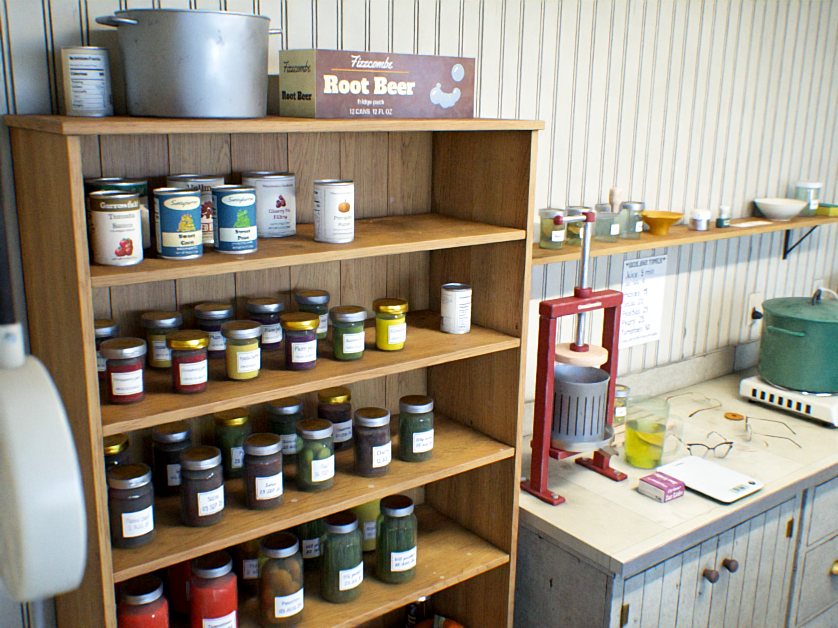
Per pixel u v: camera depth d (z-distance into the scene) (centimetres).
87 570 146.9
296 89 162.4
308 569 193.8
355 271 198.3
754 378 278.3
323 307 184.7
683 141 265.7
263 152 178.0
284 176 166.3
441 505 221.3
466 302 190.3
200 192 156.9
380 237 170.2
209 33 137.1
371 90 165.4
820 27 299.3
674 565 199.8
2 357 61.3
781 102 294.1
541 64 223.1
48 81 152.1
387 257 203.1
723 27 266.1
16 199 153.2
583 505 205.2
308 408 198.2
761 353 274.2
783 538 230.7
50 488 57.3
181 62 137.4
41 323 149.4
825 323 255.1
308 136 183.6
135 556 146.7
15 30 147.2
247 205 148.9
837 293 347.3
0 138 149.3
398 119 163.6
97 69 143.1
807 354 259.5
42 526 57.1
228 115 142.4
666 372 282.5
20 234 153.0
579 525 195.5
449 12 201.9
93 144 157.0
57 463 57.8
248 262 144.7
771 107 291.1
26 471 56.7
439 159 203.1
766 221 285.5
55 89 153.4
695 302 287.6
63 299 135.7
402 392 214.5
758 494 212.7
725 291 297.1
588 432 207.0
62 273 134.1
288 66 163.4
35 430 57.9
